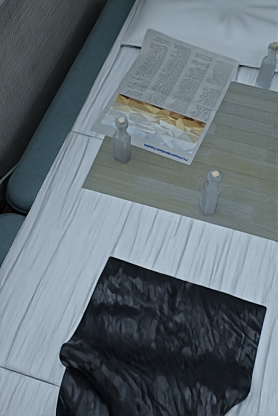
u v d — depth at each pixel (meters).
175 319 0.798
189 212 0.903
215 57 1.087
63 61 1.223
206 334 0.778
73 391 0.736
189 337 0.779
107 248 0.864
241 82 1.075
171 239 0.876
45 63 1.120
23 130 1.105
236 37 1.063
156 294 0.810
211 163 0.961
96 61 1.104
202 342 0.773
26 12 0.964
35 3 0.991
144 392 0.696
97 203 0.910
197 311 0.799
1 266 0.842
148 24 1.093
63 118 1.017
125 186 0.929
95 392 0.734
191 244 0.872
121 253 0.859
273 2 1.106
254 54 1.067
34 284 0.827
